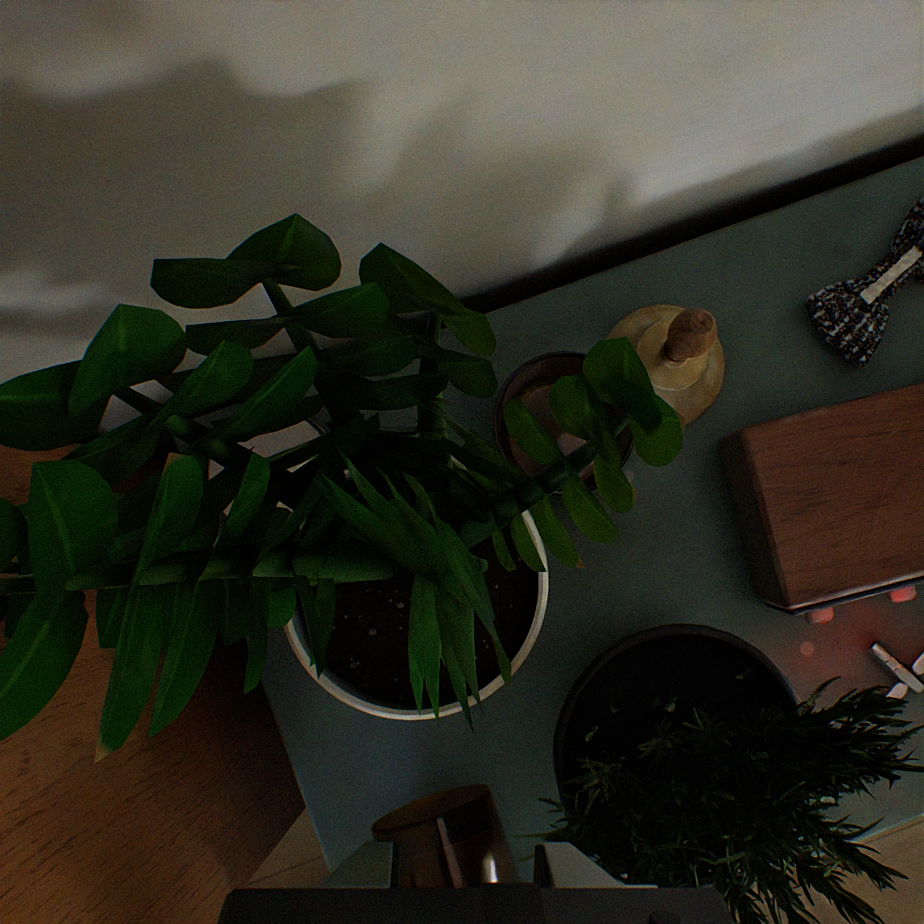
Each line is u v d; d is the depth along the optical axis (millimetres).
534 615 615
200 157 387
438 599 349
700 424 752
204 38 312
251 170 414
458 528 602
